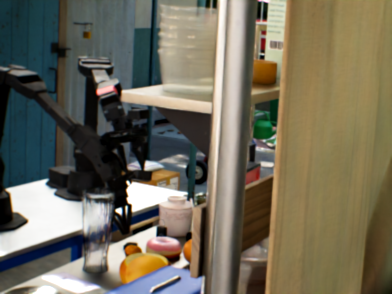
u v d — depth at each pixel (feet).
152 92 5.362
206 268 5.212
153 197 9.011
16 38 15.104
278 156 4.688
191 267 5.245
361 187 6.600
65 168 9.285
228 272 4.687
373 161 7.121
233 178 4.594
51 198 8.666
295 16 4.640
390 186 8.140
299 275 5.286
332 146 5.747
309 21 4.914
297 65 4.760
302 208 5.189
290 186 4.927
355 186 6.511
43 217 7.962
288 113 4.737
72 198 8.612
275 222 4.757
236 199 4.623
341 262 6.356
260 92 5.787
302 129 5.041
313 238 5.509
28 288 6.281
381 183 8.028
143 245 7.656
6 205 7.571
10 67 7.437
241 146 4.577
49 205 8.395
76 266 6.966
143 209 8.561
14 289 6.225
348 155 6.121
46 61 15.968
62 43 16.345
